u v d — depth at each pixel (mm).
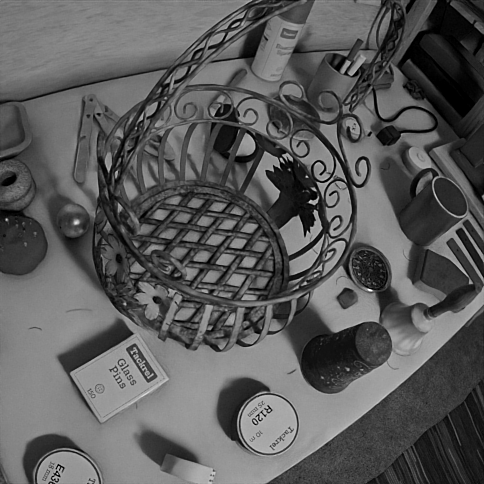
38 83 569
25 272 420
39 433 354
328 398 456
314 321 504
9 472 322
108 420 383
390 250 598
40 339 405
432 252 585
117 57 615
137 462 368
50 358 398
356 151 693
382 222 622
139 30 589
